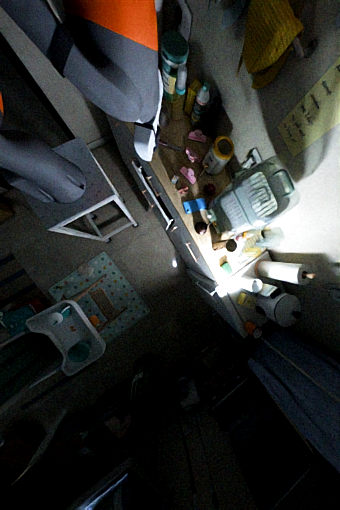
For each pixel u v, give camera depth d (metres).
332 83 0.296
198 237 0.695
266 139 0.483
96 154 1.315
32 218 1.232
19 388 0.627
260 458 0.914
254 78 0.395
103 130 1.204
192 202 0.669
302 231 0.556
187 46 0.475
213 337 1.698
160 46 0.542
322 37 0.274
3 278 1.204
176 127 0.641
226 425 1.109
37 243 1.253
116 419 1.176
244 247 0.741
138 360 1.517
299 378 0.741
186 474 1.071
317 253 0.548
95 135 1.204
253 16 0.308
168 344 1.580
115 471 0.798
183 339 1.615
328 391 0.589
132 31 0.134
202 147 0.674
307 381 0.711
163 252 1.510
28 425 1.312
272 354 0.929
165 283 1.533
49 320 0.574
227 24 0.378
